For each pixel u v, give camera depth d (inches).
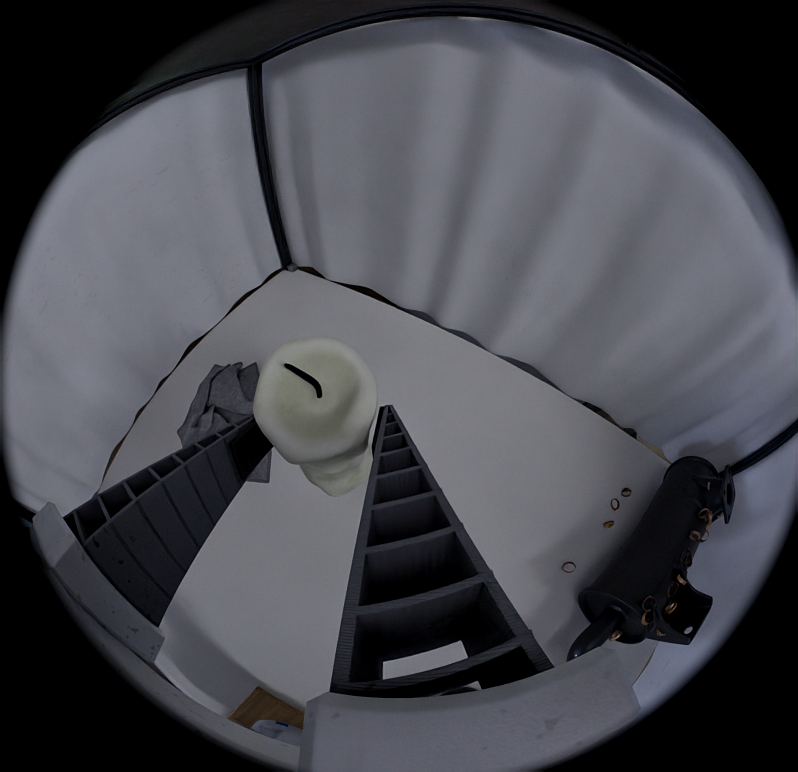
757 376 4.23
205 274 14.78
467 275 14.60
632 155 4.36
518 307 14.12
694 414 10.02
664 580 4.90
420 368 17.01
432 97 6.53
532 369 27.26
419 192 11.57
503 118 6.25
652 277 7.69
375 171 11.79
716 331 6.26
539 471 13.73
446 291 16.43
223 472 2.50
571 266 10.69
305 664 6.84
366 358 17.14
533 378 17.29
